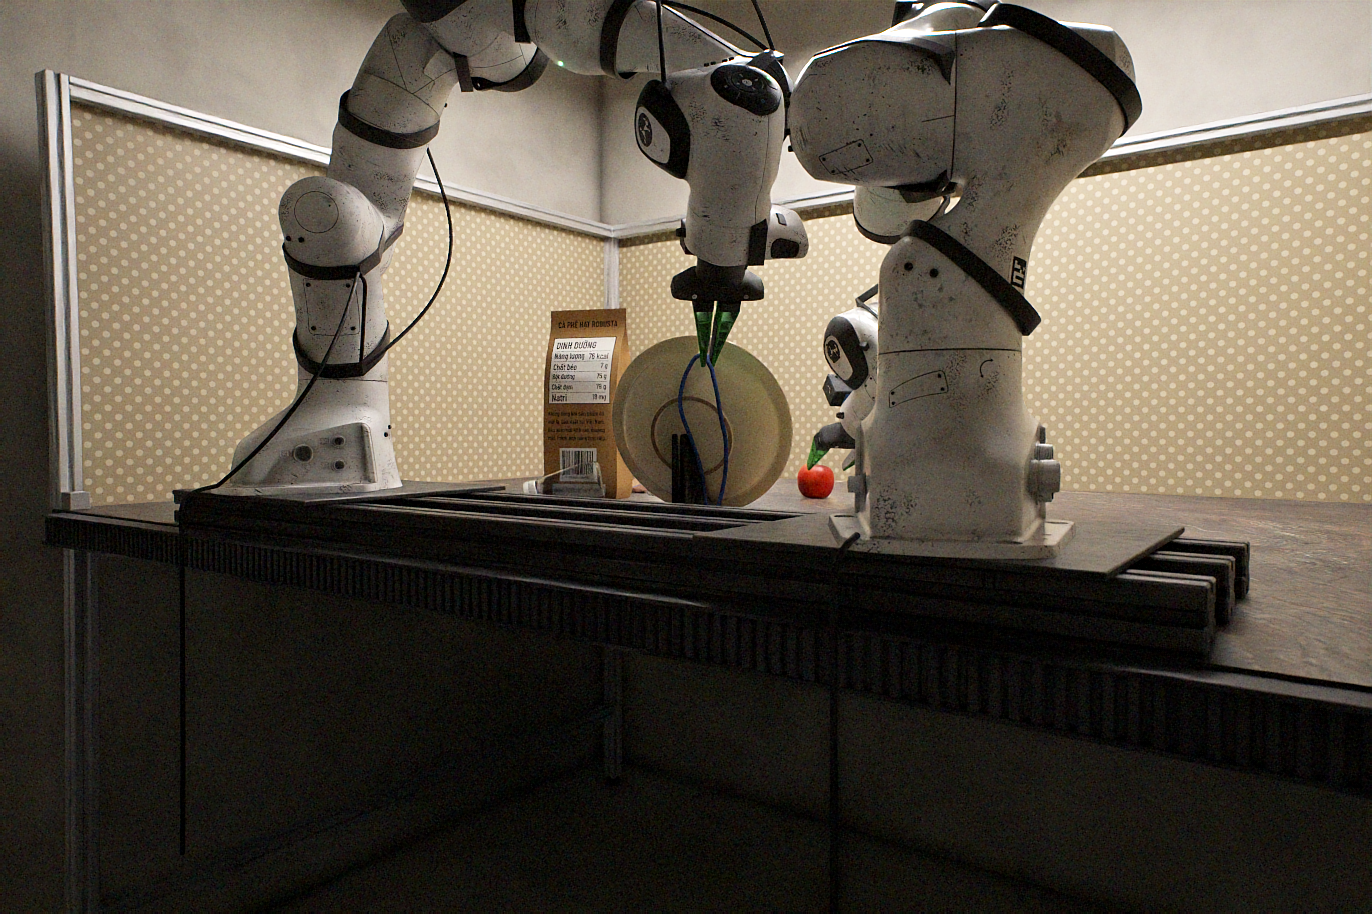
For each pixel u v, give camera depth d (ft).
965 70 2.185
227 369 5.337
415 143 3.863
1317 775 1.510
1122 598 1.782
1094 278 5.734
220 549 3.524
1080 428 5.802
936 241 2.212
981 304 2.202
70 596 4.629
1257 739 1.551
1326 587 2.441
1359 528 3.801
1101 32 2.171
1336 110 4.948
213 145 5.261
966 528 1.967
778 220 3.172
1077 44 2.127
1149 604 1.755
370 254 3.744
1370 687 1.538
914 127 2.236
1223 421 5.352
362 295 3.781
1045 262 5.901
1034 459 2.211
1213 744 1.579
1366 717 1.459
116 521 4.144
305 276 3.673
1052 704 1.740
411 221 6.345
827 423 6.842
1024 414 2.218
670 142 2.966
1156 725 1.629
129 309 4.920
